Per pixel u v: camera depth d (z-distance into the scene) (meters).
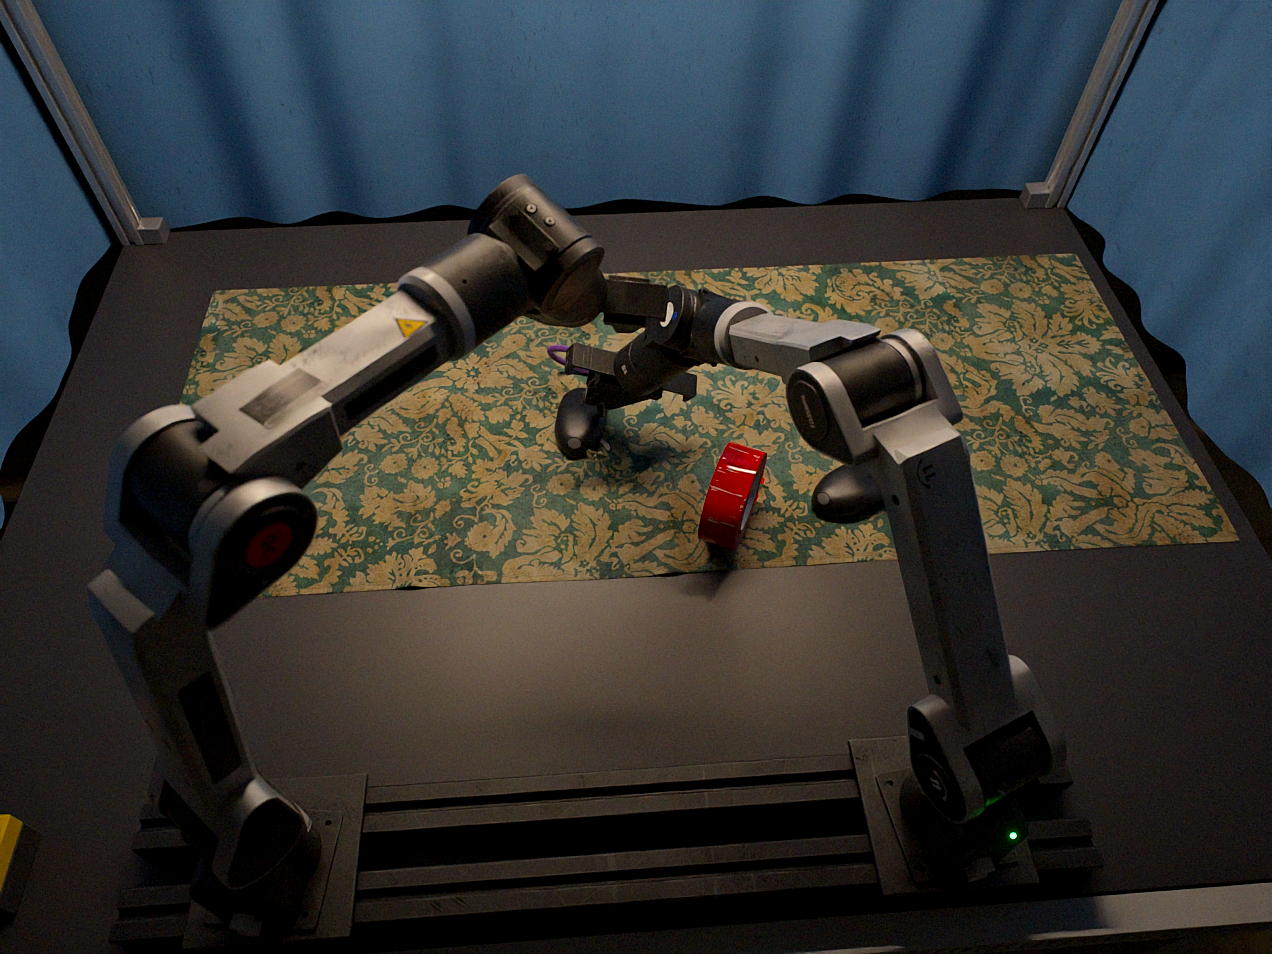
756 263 1.263
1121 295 2.060
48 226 1.161
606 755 0.838
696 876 0.743
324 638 0.909
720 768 0.790
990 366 1.143
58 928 0.747
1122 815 0.807
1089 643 0.910
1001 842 0.672
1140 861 0.783
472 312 0.526
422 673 0.886
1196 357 1.117
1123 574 0.959
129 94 1.148
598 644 0.906
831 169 1.305
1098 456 1.055
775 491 1.019
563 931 0.748
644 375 0.916
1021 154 1.325
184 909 0.726
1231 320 1.040
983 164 1.335
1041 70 1.226
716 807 0.770
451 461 1.046
